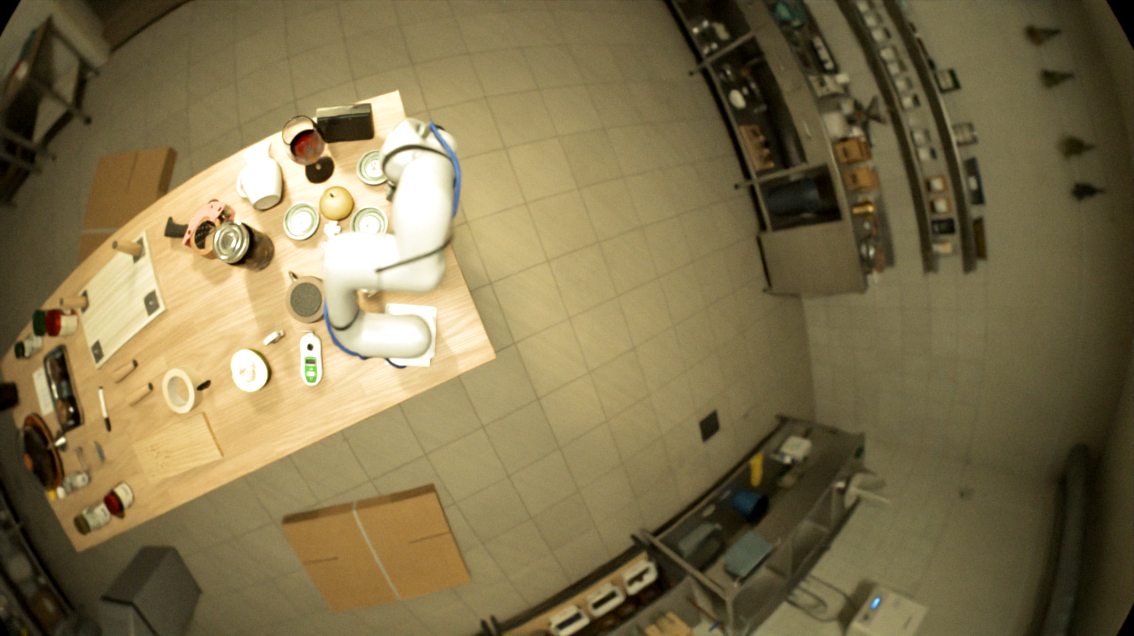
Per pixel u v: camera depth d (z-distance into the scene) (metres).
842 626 1.262
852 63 1.547
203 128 1.054
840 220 1.855
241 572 1.199
